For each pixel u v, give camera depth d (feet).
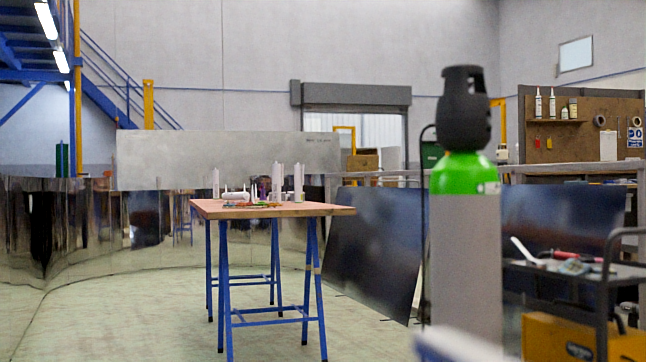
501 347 6.485
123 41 48.185
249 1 51.534
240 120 51.270
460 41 58.310
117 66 48.035
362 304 15.773
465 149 6.460
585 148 19.472
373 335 12.639
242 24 51.334
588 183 18.405
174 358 11.240
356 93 53.546
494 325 6.376
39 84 39.111
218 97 50.661
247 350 11.685
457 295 6.343
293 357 11.172
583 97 19.448
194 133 26.138
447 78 6.538
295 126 52.863
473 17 58.789
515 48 57.430
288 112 52.656
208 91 50.388
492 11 59.500
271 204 10.262
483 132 6.417
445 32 57.770
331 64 53.967
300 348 11.760
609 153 19.787
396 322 13.742
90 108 47.375
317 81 53.533
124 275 21.415
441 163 6.567
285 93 52.569
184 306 15.912
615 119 19.876
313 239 11.135
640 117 20.226
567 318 6.364
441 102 6.552
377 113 55.042
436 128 6.643
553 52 52.596
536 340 7.302
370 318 14.179
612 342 6.247
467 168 6.336
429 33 57.205
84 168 47.227
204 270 22.283
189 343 12.264
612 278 6.345
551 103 18.793
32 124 46.022
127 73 48.282
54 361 11.182
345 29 54.410
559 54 51.854
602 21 47.381
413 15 56.652
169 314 14.982
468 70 6.440
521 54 56.623
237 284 14.471
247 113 51.468
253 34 51.645
